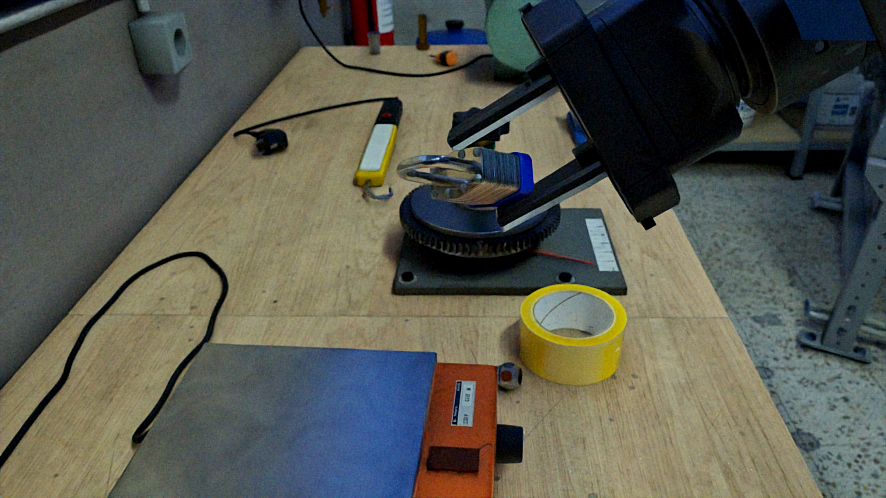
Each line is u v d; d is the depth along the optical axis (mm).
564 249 851
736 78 304
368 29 2333
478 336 724
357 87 1486
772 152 3376
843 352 2021
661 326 732
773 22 282
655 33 303
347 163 1129
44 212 743
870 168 1755
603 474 562
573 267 815
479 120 333
